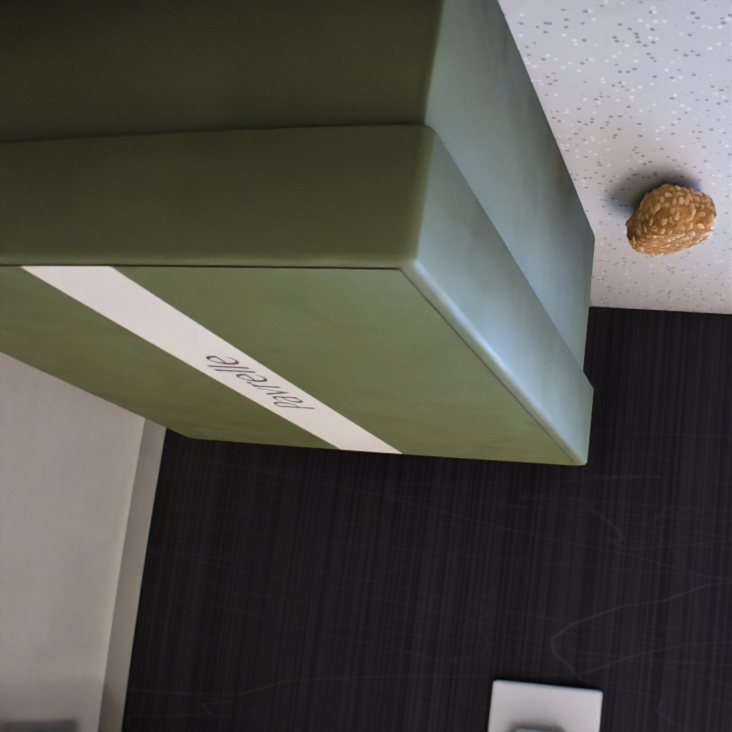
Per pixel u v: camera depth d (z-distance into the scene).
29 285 0.231
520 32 0.270
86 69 0.229
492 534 0.455
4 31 0.239
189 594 0.466
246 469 0.478
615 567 0.444
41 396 0.407
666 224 0.338
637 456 0.456
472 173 0.241
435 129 0.214
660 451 0.455
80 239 0.211
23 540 0.398
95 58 0.229
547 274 0.320
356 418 0.337
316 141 0.205
